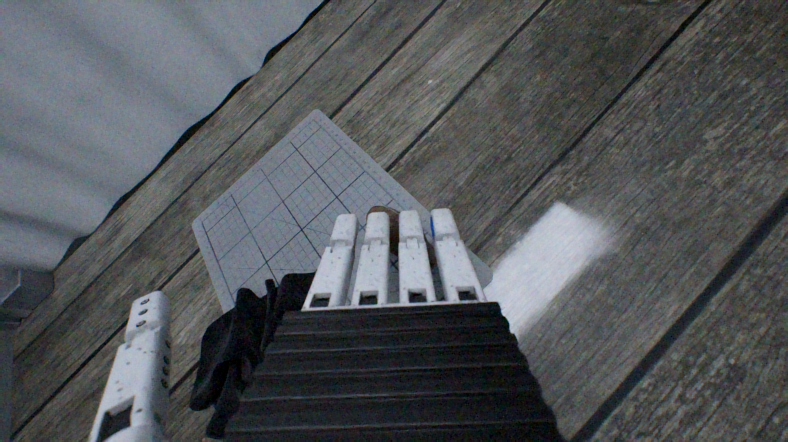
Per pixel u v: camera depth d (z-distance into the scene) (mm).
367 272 132
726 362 160
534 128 254
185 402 270
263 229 317
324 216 295
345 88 366
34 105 337
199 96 435
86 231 437
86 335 355
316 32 441
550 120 252
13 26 304
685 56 233
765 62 211
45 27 318
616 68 249
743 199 185
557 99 258
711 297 172
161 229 385
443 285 130
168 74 397
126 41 354
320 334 88
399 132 307
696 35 236
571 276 201
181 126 456
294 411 67
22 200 374
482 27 324
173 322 314
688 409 158
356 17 419
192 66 412
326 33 430
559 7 297
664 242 191
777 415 147
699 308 172
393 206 271
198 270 331
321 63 405
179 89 415
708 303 172
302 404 69
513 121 264
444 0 365
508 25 311
